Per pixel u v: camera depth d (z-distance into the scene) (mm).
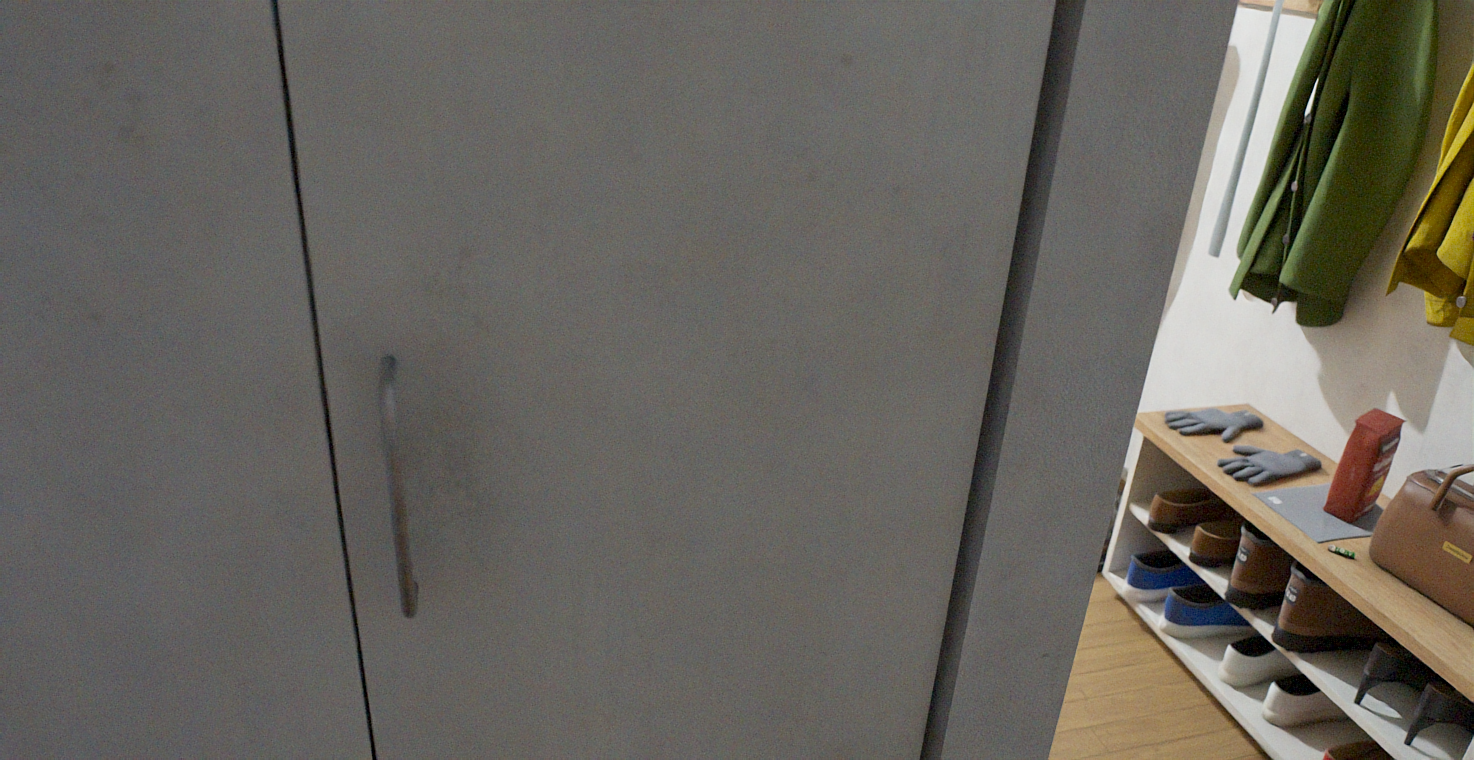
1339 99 1808
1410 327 1850
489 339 602
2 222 502
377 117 532
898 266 658
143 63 490
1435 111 1776
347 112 527
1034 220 672
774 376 668
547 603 696
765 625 759
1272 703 1895
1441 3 1751
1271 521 1803
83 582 596
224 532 608
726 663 764
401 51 521
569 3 534
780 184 611
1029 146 647
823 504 725
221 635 637
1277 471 1943
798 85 588
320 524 623
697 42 561
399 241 563
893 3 582
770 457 694
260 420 584
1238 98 2242
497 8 525
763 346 656
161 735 656
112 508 582
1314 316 1978
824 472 713
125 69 489
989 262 676
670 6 549
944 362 701
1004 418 726
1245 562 1883
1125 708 2010
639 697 755
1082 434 749
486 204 567
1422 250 1674
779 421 684
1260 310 2214
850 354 677
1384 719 1663
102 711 636
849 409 695
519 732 738
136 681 634
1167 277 708
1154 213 681
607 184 582
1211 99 655
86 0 473
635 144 576
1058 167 645
